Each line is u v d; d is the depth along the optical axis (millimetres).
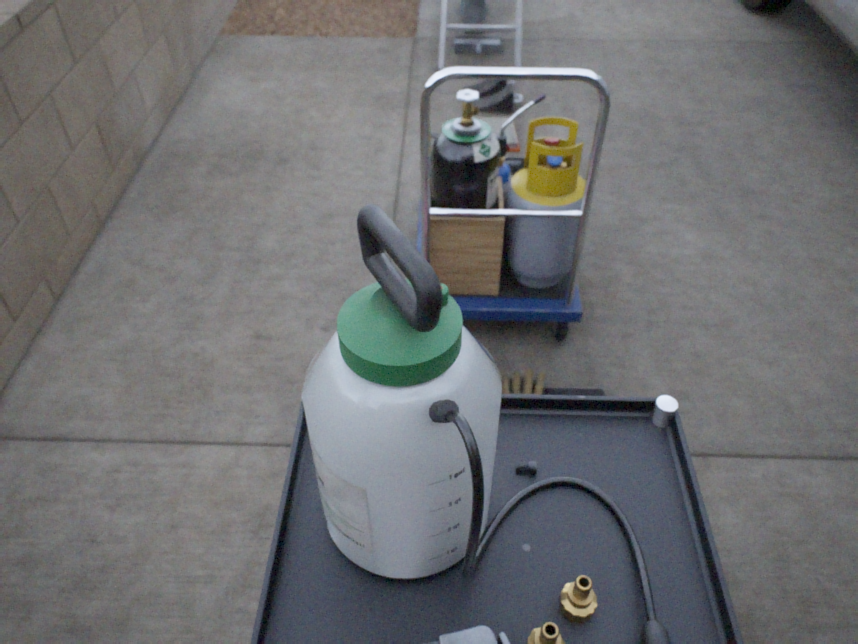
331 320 2220
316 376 610
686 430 1916
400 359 547
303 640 671
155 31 3013
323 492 674
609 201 2693
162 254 2454
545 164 1952
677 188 2758
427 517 631
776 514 1733
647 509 773
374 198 2703
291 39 3766
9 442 1881
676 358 2107
